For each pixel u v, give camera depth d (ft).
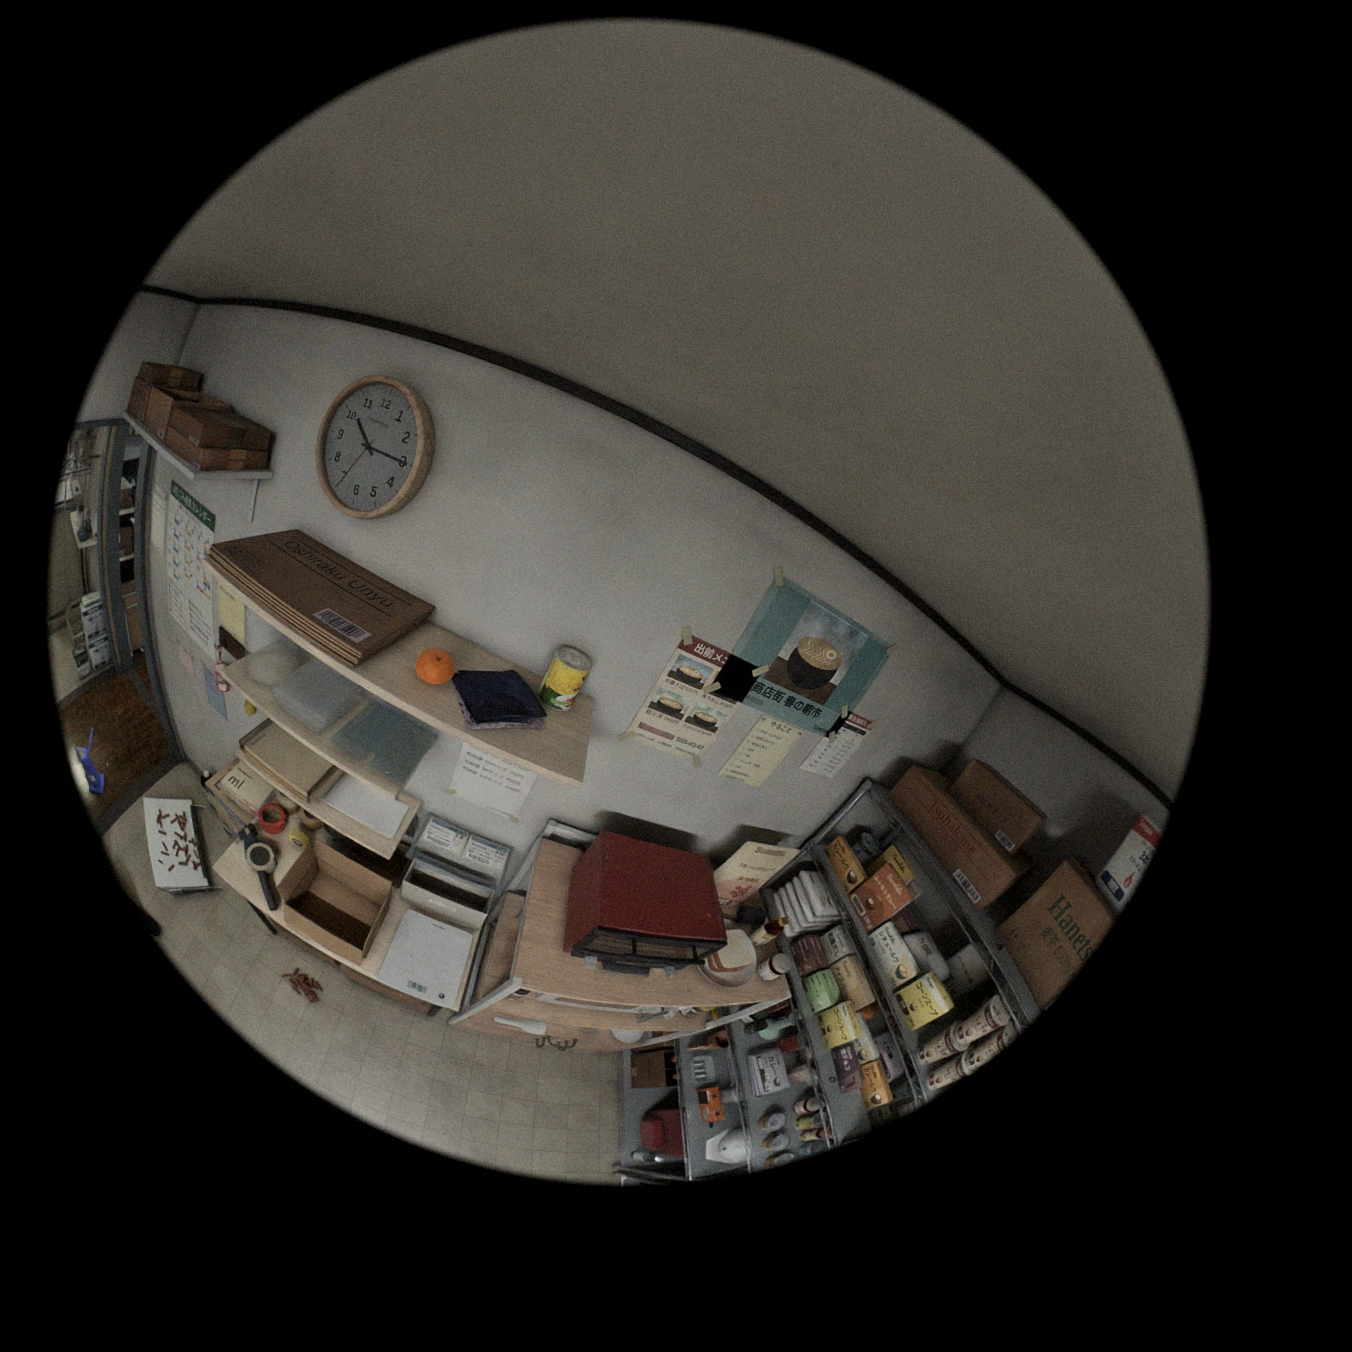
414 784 2.726
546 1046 2.634
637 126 0.222
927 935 1.544
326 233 0.564
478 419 1.915
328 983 1.974
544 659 2.368
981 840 1.486
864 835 2.728
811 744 2.654
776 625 2.329
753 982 1.889
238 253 0.520
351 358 1.715
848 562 2.216
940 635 2.409
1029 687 2.011
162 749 2.576
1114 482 0.235
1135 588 0.304
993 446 0.490
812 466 1.340
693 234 0.448
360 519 2.054
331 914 1.912
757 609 2.293
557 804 2.770
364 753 1.996
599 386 1.731
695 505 2.101
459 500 2.053
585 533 2.137
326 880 2.189
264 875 1.680
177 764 2.703
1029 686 1.984
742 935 2.250
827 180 0.215
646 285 0.682
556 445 1.981
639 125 0.219
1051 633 0.938
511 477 2.027
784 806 2.867
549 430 1.954
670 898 1.962
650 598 2.261
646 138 0.245
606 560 2.187
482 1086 1.611
